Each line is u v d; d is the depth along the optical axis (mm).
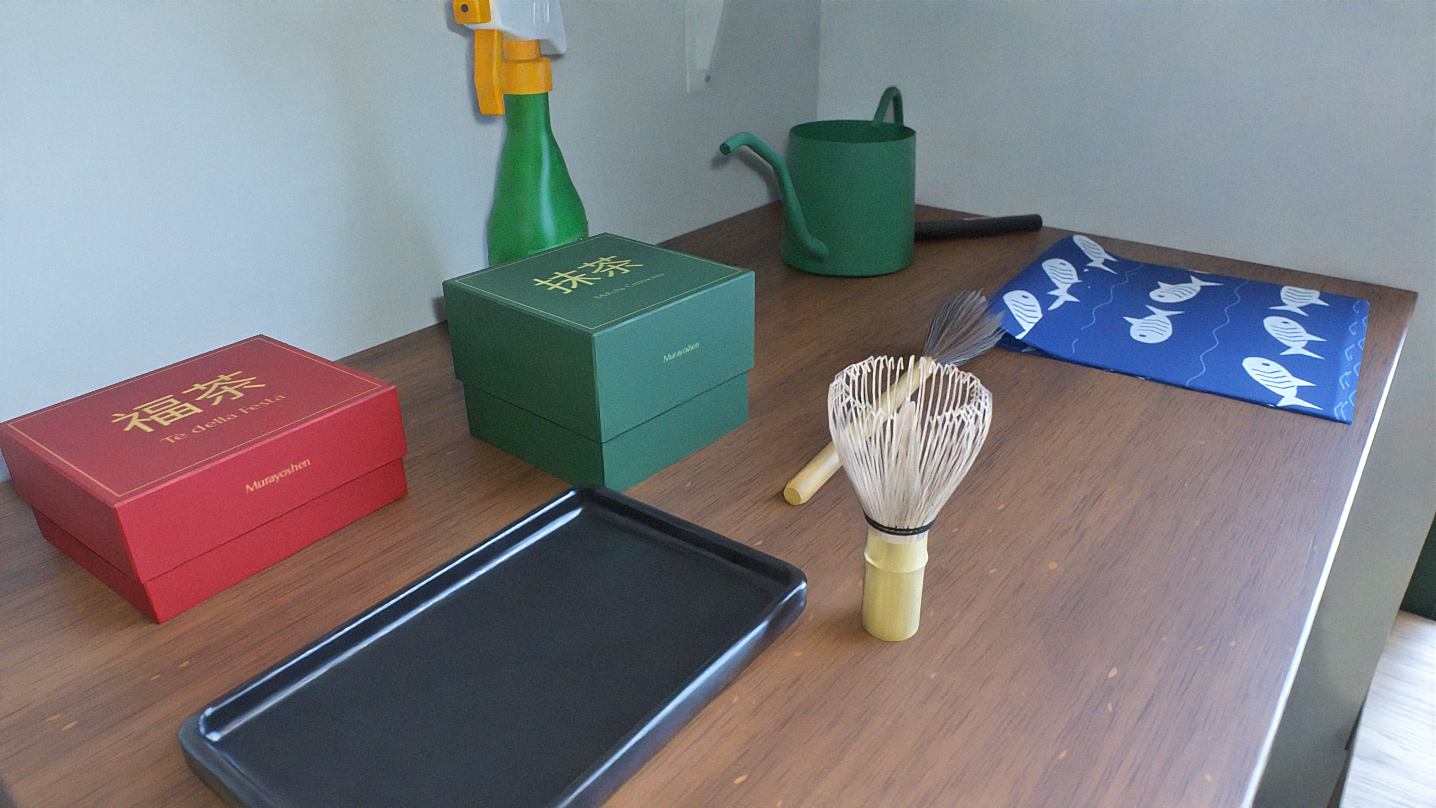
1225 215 805
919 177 965
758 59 905
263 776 310
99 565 405
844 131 816
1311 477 487
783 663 367
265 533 416
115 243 505
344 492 445
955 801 308
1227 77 768
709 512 462
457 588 397
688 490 480
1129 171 840
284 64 552
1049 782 314
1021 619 389
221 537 397
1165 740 330
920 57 919
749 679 359
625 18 755
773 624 367
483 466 502
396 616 376
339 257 613
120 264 510
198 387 450
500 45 541
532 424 488
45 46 457
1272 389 577
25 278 476
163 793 311
